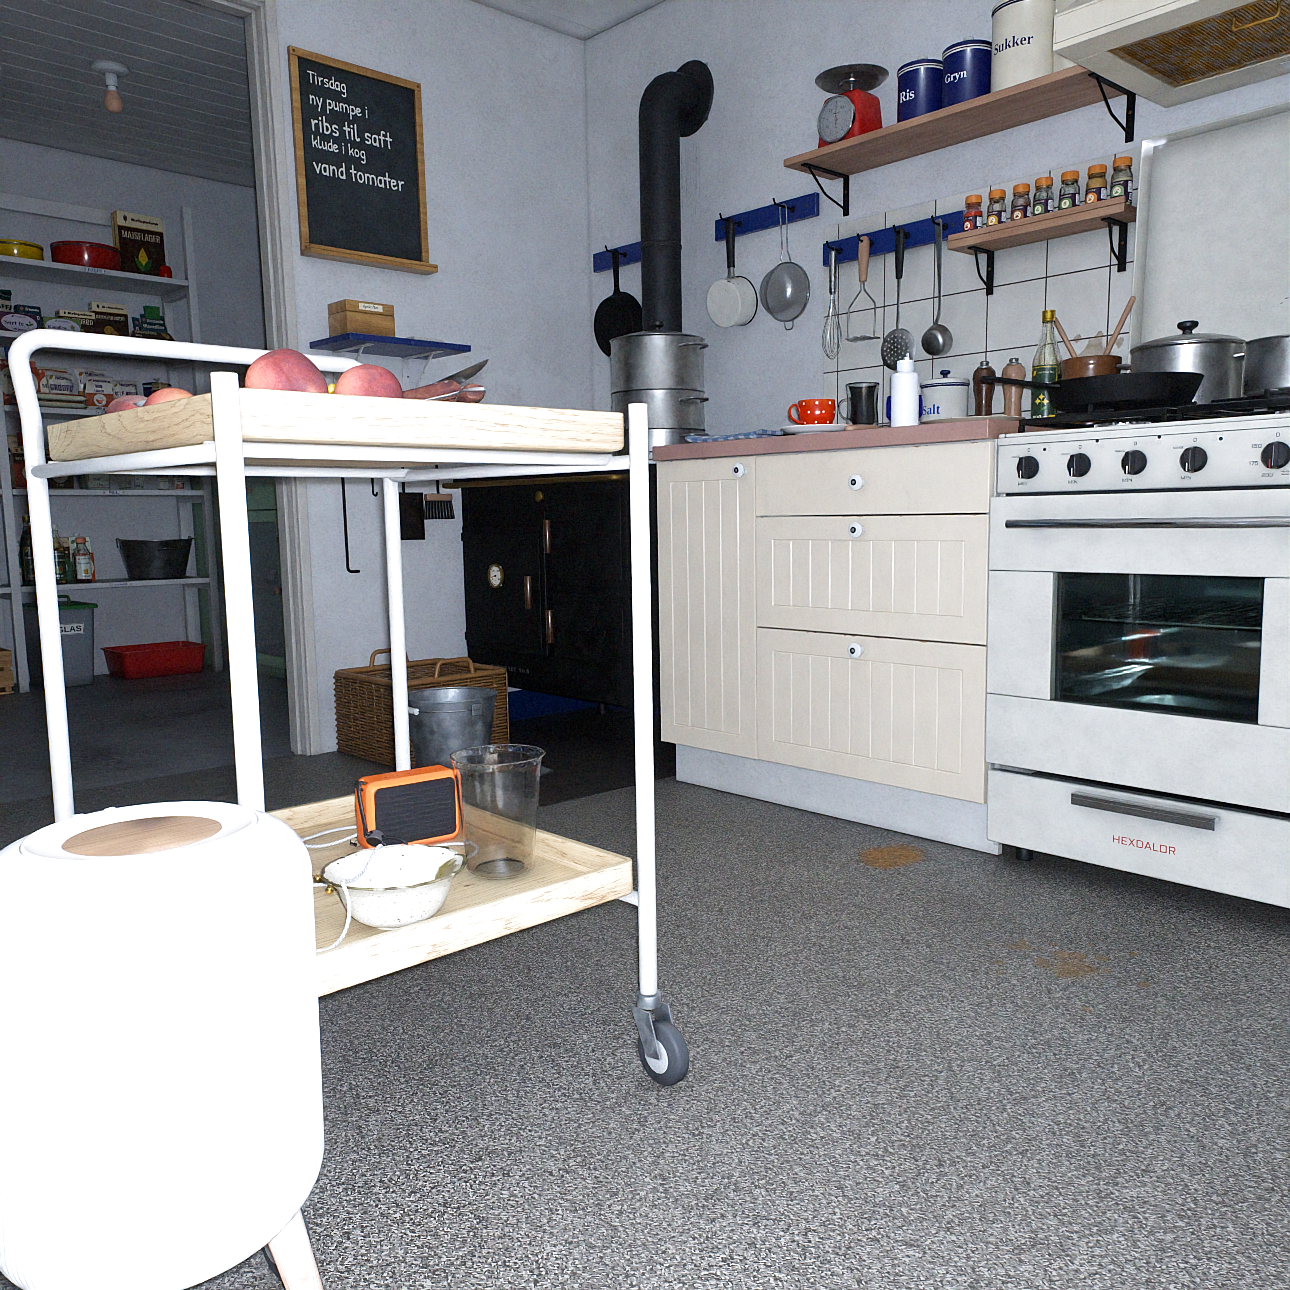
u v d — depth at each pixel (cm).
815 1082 135.3
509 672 334.1
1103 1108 129.2
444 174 341.2
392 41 326.9
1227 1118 127.1
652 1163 119.3
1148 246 241.5
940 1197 113.0
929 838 232.0
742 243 331.5
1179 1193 113.6
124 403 136.2
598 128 371.8
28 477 135.8
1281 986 161.1
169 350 149.4
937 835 230.5
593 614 299.3
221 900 80.0
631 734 345.7
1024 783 208.8
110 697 438.0
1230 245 230.0
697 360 305.2
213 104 426.9
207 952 79.2
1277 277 224.2
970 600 213.9
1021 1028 148.6
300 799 274.5
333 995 162.2
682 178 346.6
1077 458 195.8
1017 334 270.9
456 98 342.2
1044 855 221.1
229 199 526.4
